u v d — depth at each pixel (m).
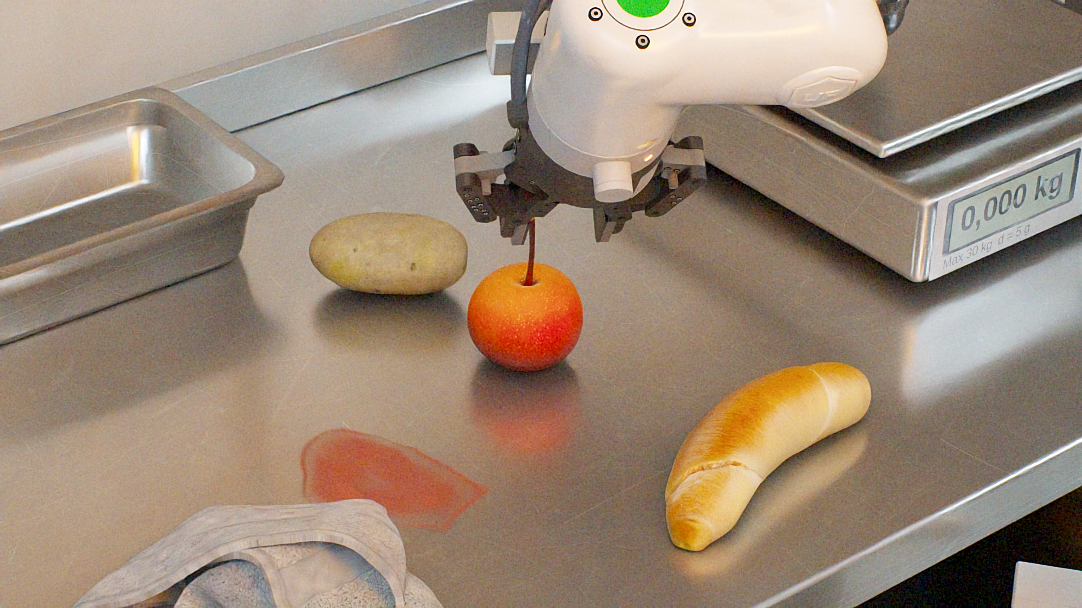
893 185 1.554
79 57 1.691
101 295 1.535
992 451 1.430
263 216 1.656
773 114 1.632
